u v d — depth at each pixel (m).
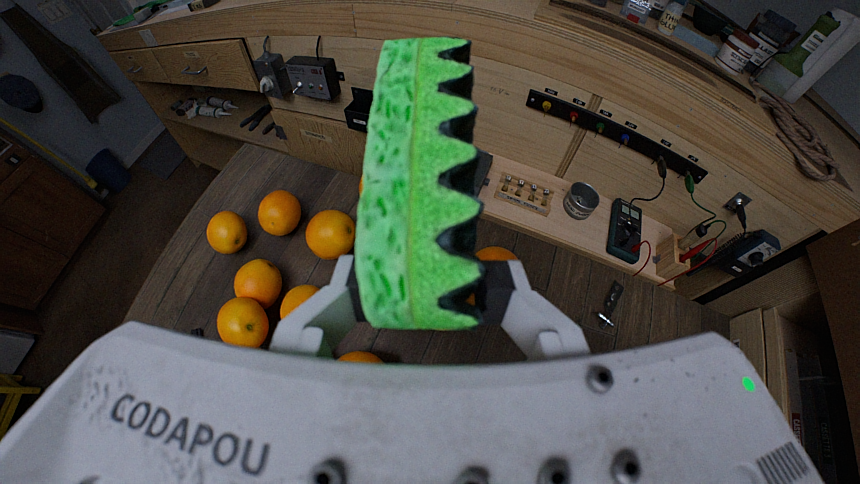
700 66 0.317
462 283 0.067
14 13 0.546
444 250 0.067
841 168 0.273
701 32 0.561
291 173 0.458
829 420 0.259
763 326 0.418
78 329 0.943
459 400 0.051
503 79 0.444
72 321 0.957
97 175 1.242
